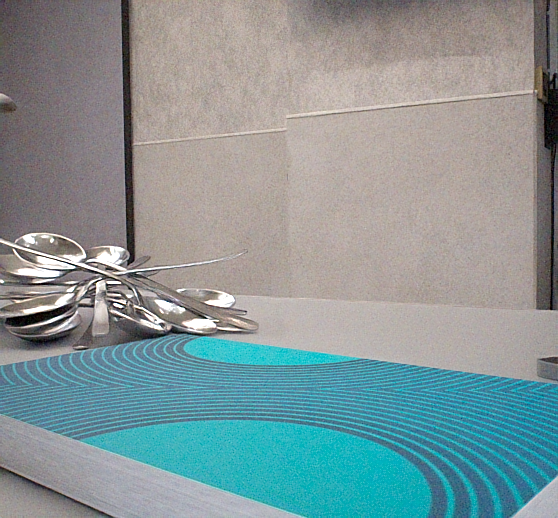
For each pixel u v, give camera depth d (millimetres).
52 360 267
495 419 178
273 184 2401
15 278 449
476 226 1807
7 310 405
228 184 2499
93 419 185
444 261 1857
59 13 2824
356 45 1959
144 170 2702
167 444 163
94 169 2765
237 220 2487
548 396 200
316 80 2031
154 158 2672
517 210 1750
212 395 209
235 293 2509
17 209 3022
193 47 2553
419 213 1886
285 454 154
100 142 2740
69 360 267
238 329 425
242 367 249
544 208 1830
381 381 223
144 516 150
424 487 134
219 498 135
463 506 124
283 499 129
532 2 1706
